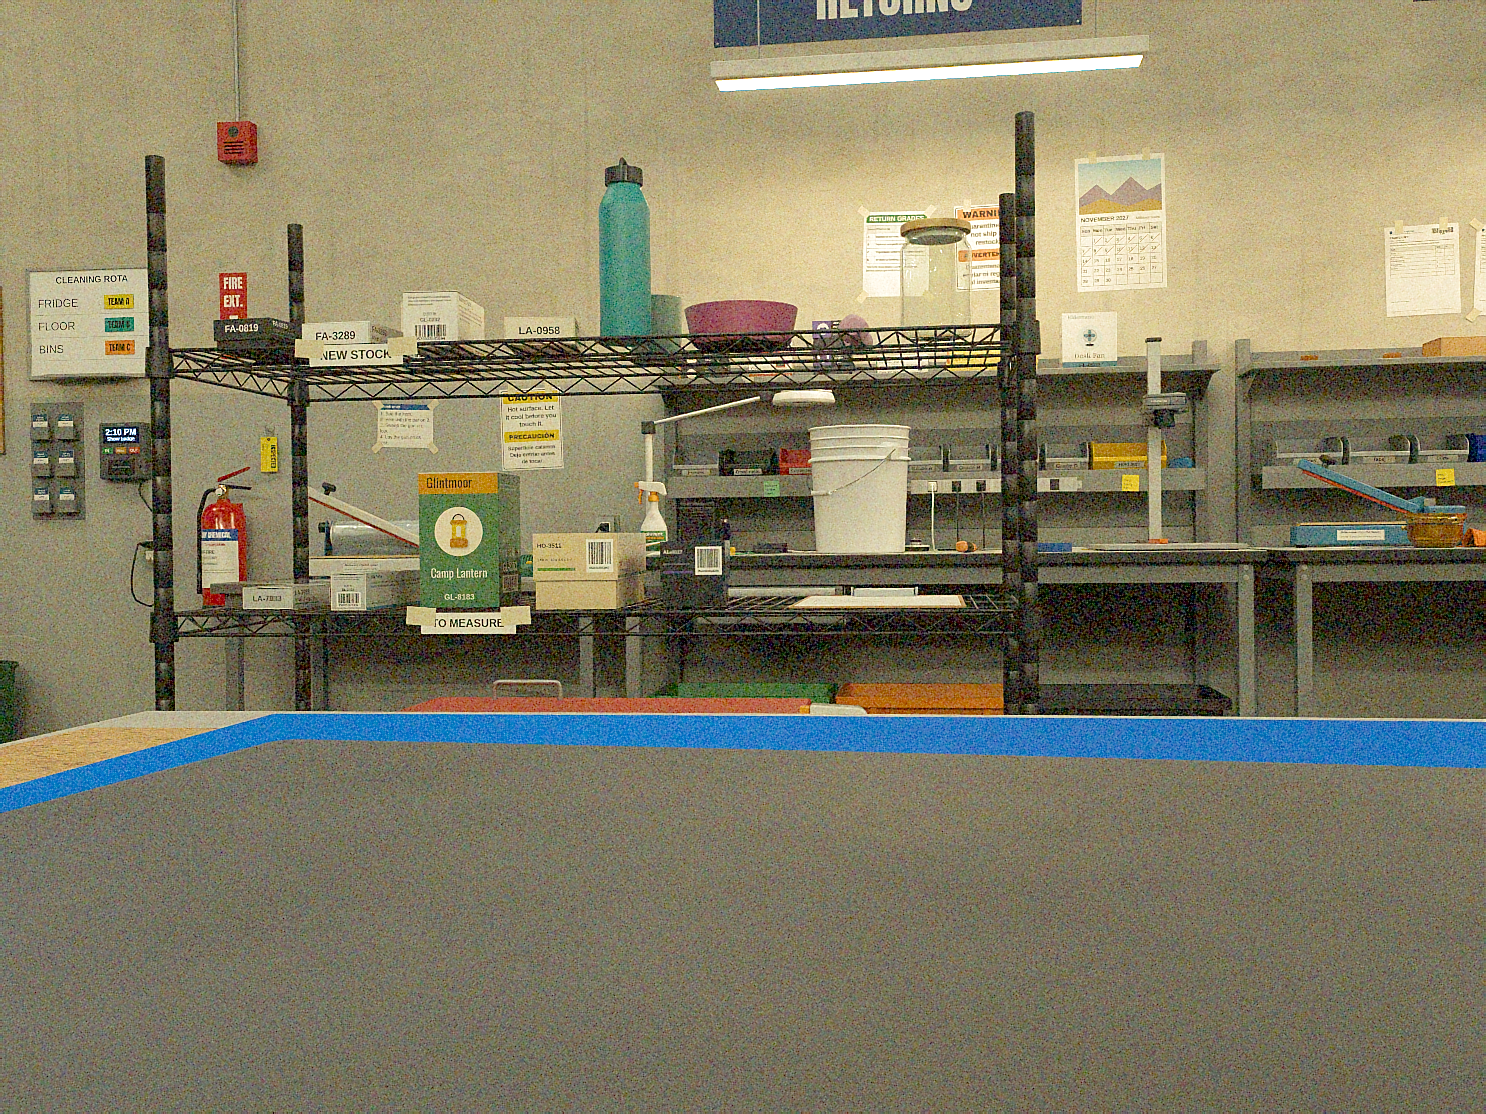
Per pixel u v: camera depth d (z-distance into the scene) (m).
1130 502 4.570
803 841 0.263
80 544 5.076
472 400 4.872
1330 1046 0.157
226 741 0.416
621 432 4.802
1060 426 4.597
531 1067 0.153
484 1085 0.148
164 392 1.927
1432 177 4.439
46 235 5.077
